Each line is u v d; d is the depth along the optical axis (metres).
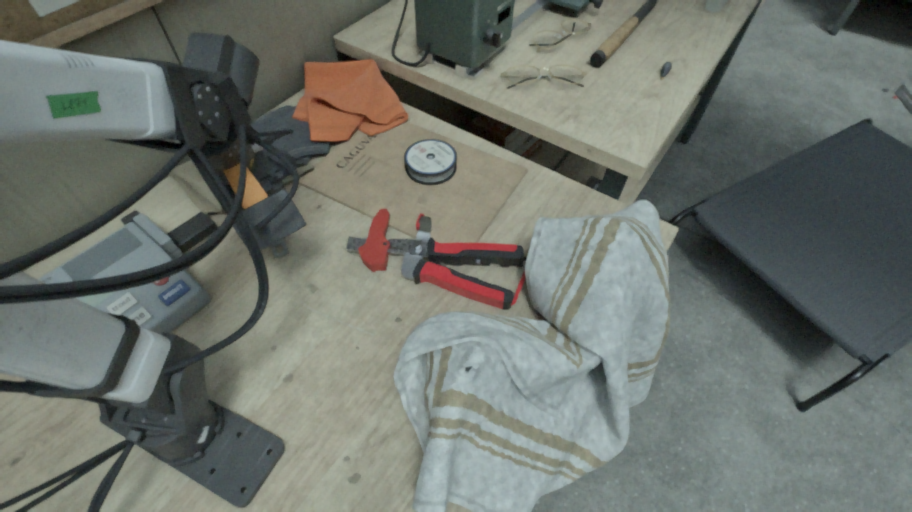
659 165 1.850
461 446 0.421
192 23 0.670
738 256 1.351
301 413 0.522
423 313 0.599
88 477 0.481
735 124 2.007
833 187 1.508
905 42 2.418
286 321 0.591
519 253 0.624
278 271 0.636
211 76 0.422
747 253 1.339
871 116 2.048
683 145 1.923
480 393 0.417
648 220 0.578
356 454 0.497
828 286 1.278
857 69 2.266
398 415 0.522
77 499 0.469
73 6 0.539
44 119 0.280
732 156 1.885
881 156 1.595
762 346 1.387
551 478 0.500
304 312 0.598
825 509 1.132
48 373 0.305
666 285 0.575
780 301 1.481
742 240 1.368
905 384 1.321
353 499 0.471
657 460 1.195
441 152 0.743
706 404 1.282
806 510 1.130
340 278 0.630
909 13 2.602
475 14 0.711
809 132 1.979
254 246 0.440
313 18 0.838
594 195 0.726
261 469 0.478
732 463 1.192
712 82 1.708
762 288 1.509
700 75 0.817
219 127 0.426
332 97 0.797
